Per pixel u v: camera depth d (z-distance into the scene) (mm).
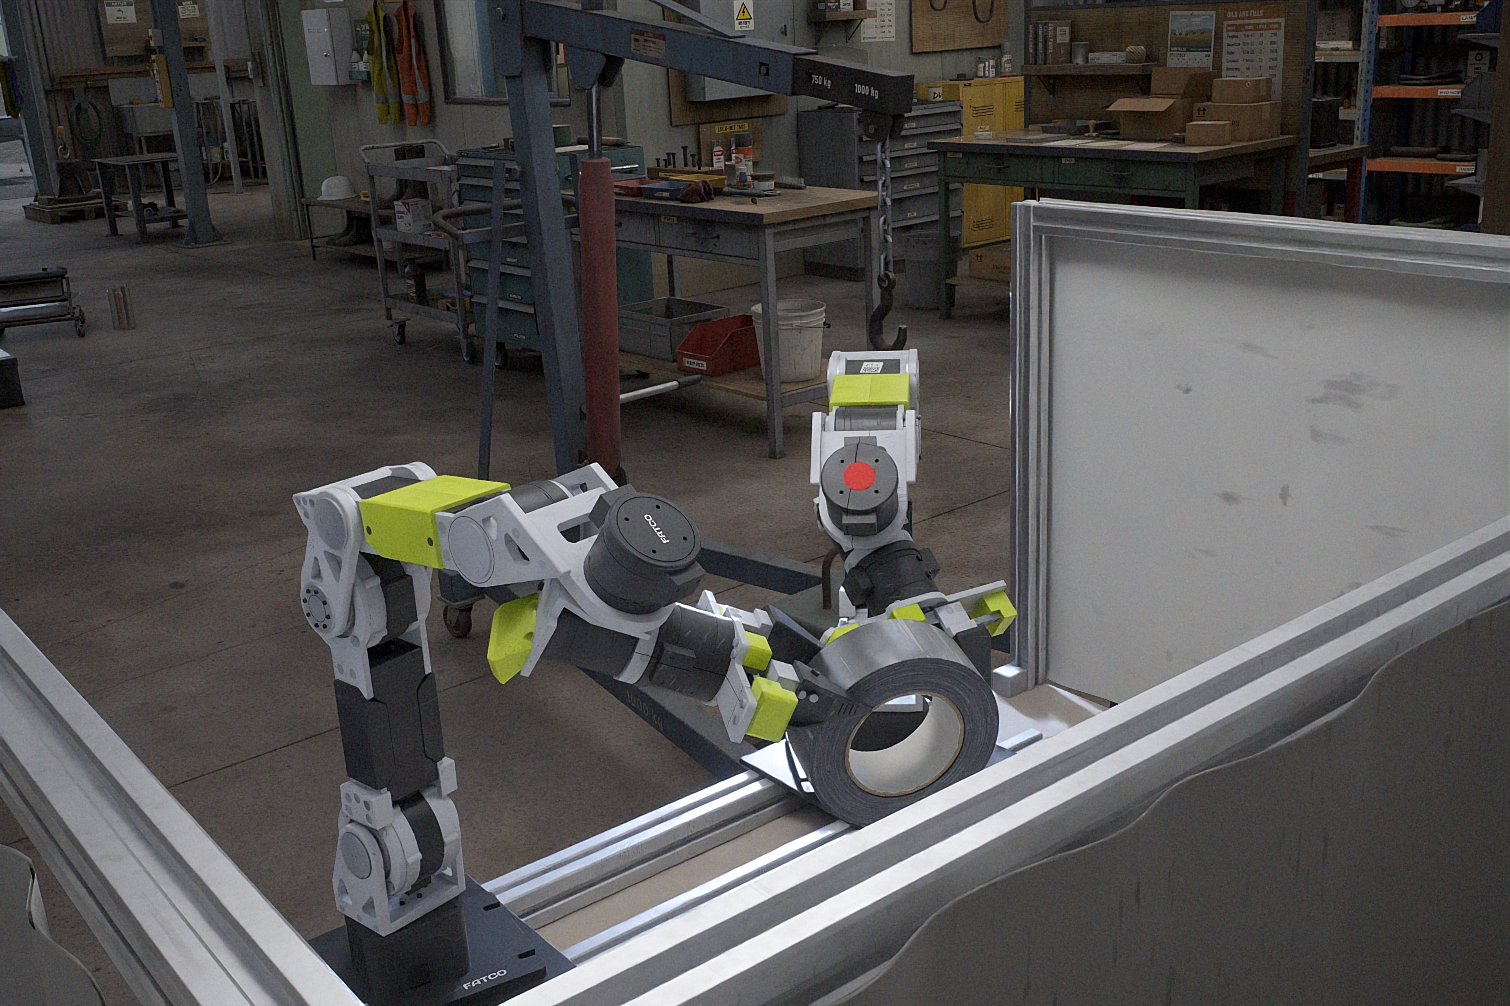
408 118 9356
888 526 1128
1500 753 534
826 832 1369
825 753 952
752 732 866
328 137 11371
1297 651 496
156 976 361
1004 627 1174
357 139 10211
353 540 997
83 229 12818
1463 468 1293
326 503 1002
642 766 3163
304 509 1025
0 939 424
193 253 11042
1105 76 7190
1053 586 1703
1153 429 1546
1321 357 1374
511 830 2941
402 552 972
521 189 3624
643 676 904
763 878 374
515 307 6452
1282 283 1396
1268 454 1453
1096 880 385
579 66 3326
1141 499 1580
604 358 3557
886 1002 338
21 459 5772
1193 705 464
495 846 2886
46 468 5631
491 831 2941
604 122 7975
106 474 5511
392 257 9516
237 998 339
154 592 4308
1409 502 1344
